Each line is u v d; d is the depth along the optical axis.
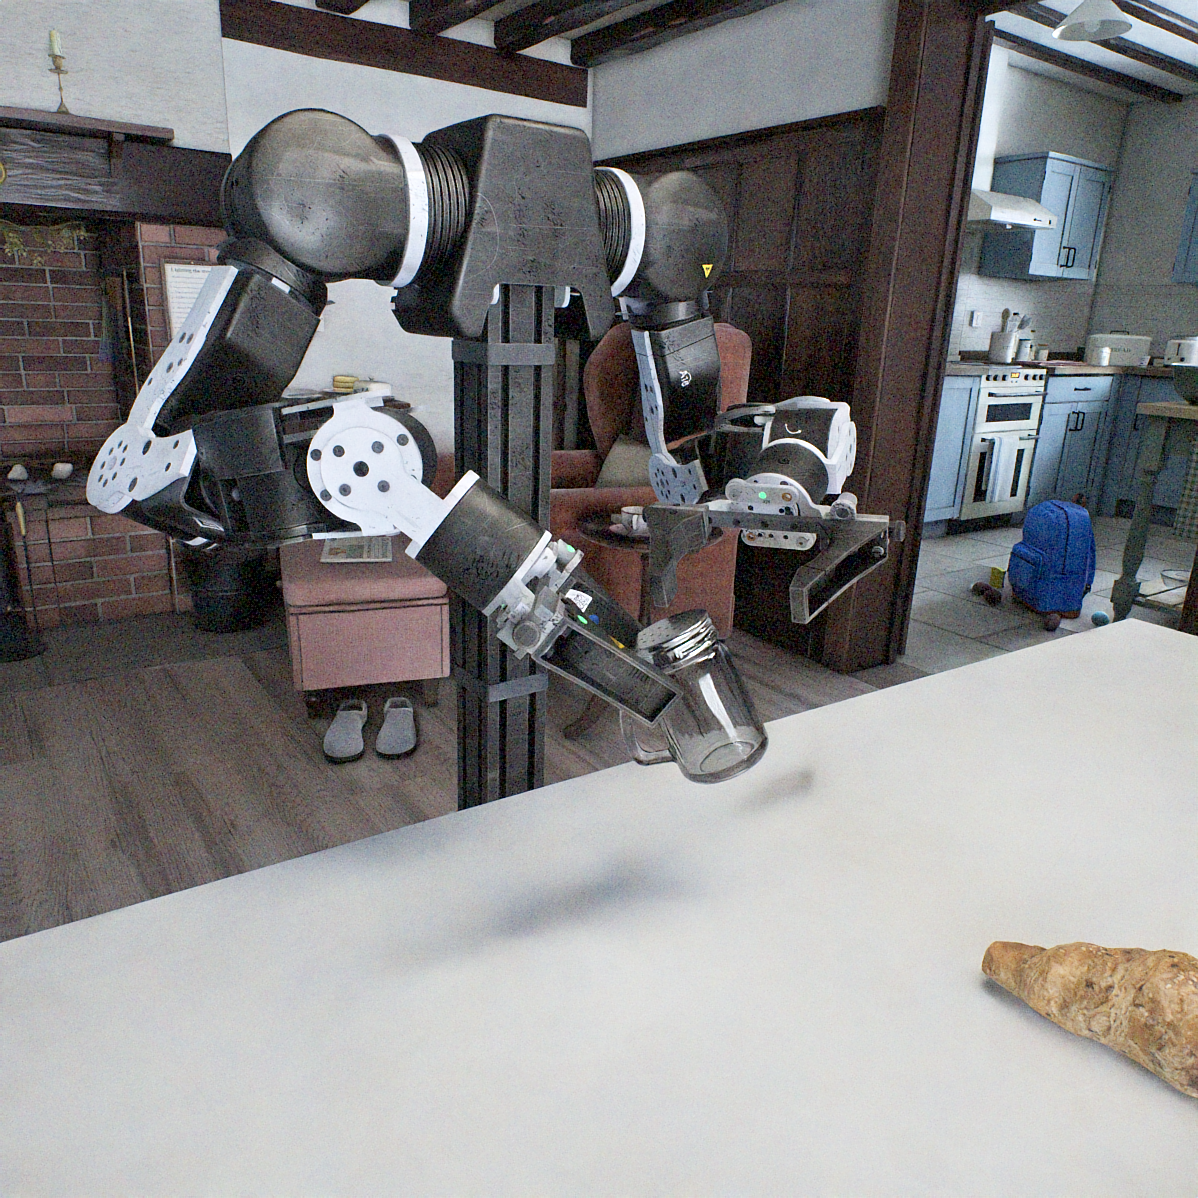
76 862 1.852
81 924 0.496
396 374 3.557
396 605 2.481
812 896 0.544
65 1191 0.348
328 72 3.140
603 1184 0.359
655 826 0.612
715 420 0.741
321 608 2.413
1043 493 5.416
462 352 0.737
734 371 2.672
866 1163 0.372
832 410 0.678
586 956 0.486
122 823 1.995
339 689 2.735
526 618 0.418
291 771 2.245
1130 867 0.586
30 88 2.695
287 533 0.506
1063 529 3.602
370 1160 0.365
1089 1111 0.401
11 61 2.655
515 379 0.727
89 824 1.987
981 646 3.320
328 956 0.478
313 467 0.450
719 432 0.794
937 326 2.781
